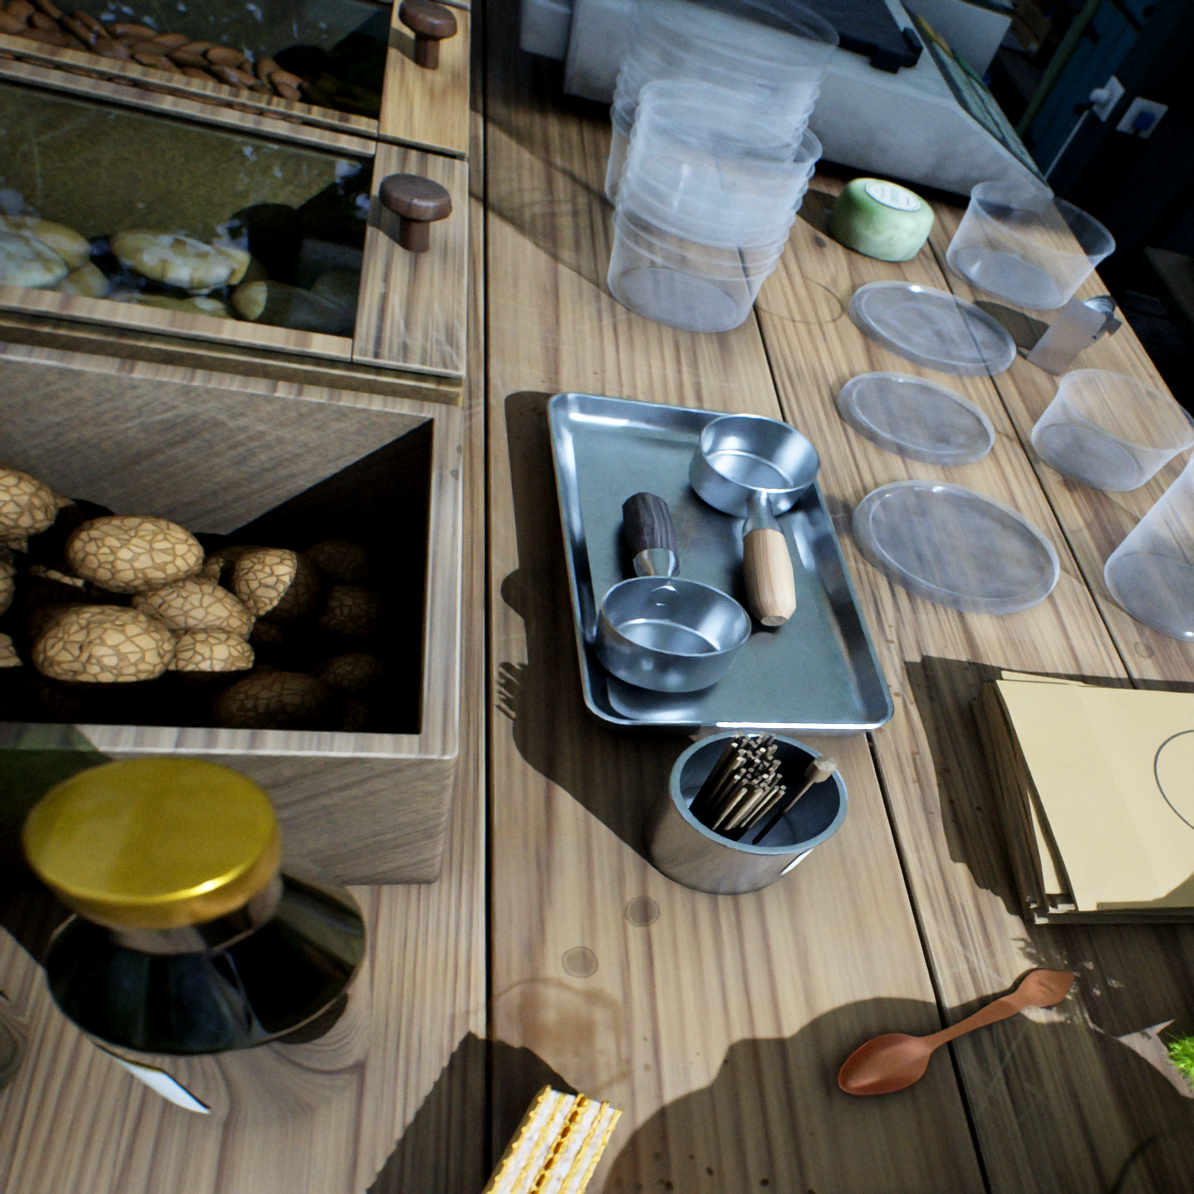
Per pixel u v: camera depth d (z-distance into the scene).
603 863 0.385
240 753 0.250
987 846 0.449
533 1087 0.329
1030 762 0.447
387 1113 0.311
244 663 0.326
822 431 0.600
